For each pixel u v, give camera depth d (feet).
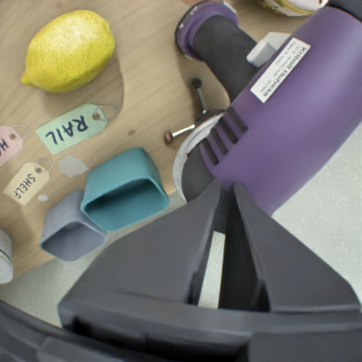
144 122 1.062
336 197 1.047
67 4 0.668
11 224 1.305
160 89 0.974
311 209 1.091
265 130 0.344
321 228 1.013
